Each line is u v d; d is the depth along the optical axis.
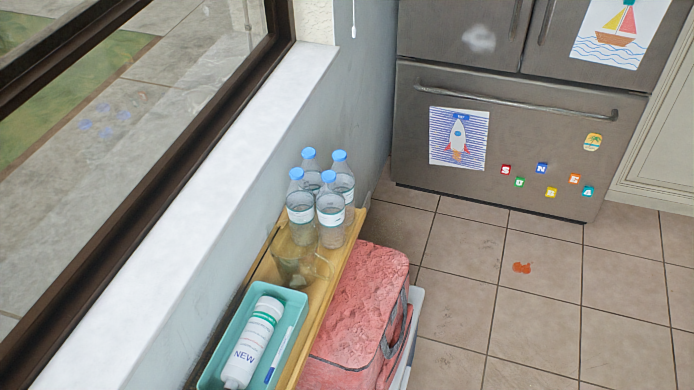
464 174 2.148
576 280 2.054
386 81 2.183
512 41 1.652
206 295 1.022
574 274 2.074
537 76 1.795
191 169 1.084
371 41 1.814
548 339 1.881
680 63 1.764
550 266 2.103
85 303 0.859
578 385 1.763
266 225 1.244
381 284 1.287
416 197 2.384
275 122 1.208
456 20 1.714
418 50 1.830
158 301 0.877
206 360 1.043
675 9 1.491
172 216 1.010
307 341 1.058
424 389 1.762
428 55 1.831
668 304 1.974
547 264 2.110
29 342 0.810
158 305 0.871
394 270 1.316
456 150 2.076
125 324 0.847
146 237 0.974
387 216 2.307
